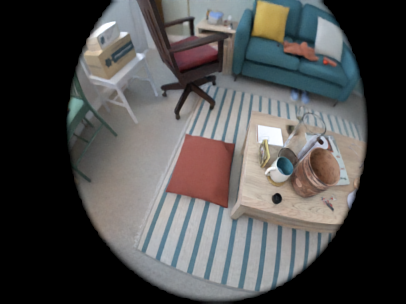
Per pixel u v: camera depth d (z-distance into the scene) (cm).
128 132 127.0
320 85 141.8
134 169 106.9
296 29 156.8
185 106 148.8
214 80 163.1
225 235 84.4
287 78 149.2
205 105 150.3
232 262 75.7
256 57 139.7
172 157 114.6
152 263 72.7
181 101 132.8
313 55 129.4
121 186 98.4
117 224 83.1
